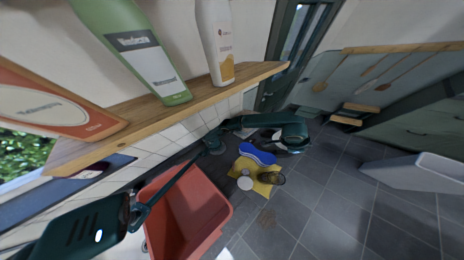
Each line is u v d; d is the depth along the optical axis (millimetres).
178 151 636
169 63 157
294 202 1037
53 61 185
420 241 768
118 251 551
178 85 187
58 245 105
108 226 126
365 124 1408
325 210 963
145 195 423
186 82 345
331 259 763
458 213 843
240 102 734
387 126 1158
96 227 122
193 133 611
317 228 886
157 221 364
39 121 111
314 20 830
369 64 1171
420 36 890
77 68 206
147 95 298
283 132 193
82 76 217
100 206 139
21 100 97
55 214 381
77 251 105
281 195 1095
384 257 739
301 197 1059
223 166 582
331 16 774
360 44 1107
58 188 372
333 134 1582
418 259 716
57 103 113
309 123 1823
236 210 427
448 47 823
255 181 500
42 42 168
